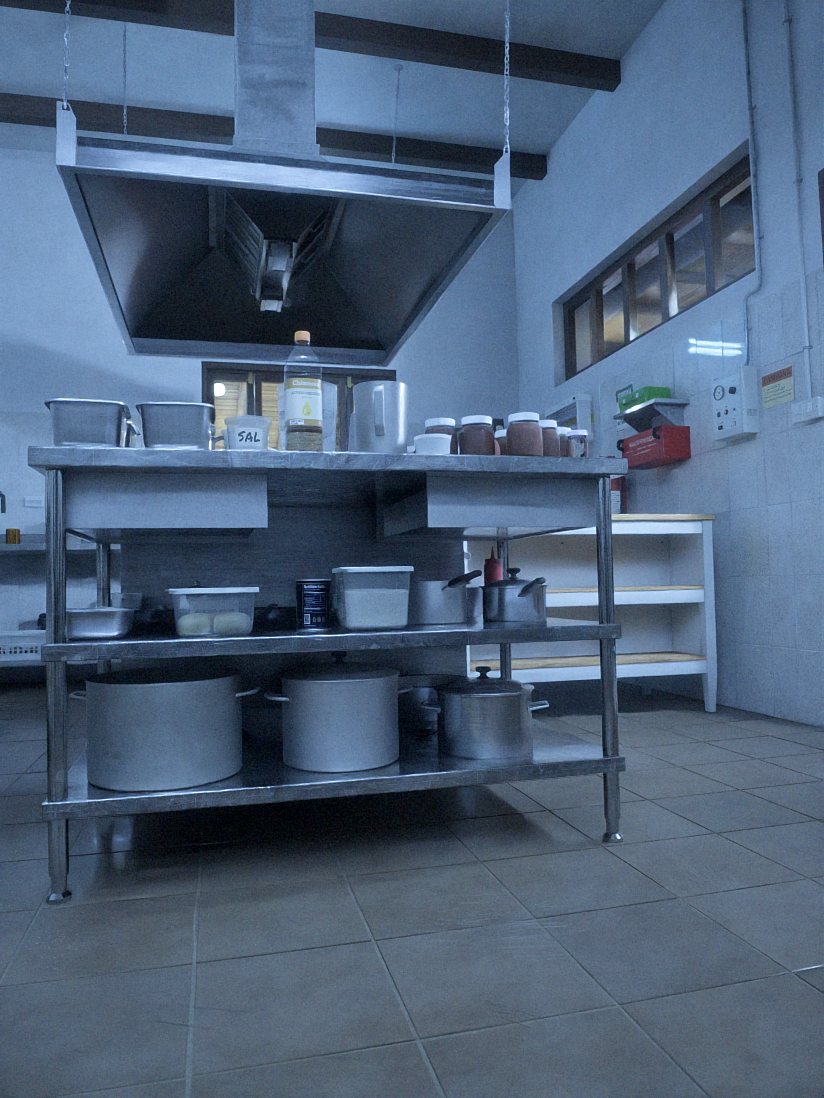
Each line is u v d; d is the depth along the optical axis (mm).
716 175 3715
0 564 5078
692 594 3431
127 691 1551
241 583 2305
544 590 2026
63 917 1412
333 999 1117
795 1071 920
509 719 1786
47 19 4015
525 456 1726
